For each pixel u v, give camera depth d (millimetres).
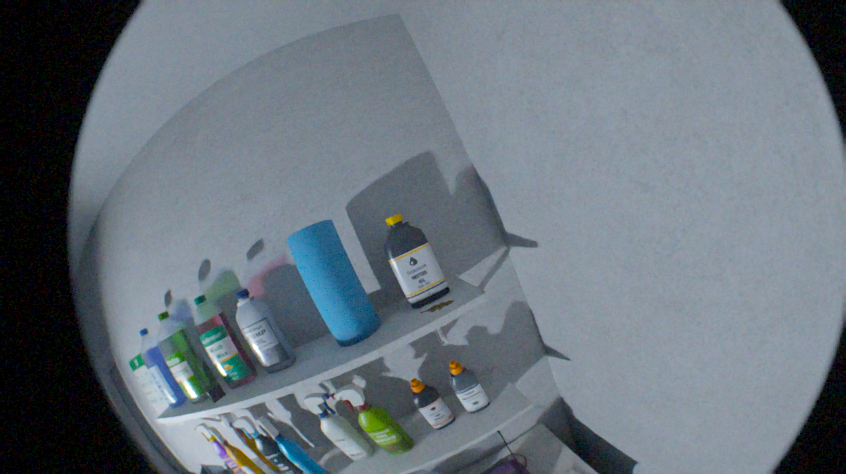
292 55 549
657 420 341
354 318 464
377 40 650
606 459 633
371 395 625
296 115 571
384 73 662
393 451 476
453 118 721
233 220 504
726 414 149
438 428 550
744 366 139
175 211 405
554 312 666
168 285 379
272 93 536
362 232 642
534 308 781
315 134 595
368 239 647
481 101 548
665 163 233
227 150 488
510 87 435
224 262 488
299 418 531
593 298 481
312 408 457
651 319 336
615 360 465
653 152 243
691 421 235
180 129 391
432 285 542
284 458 379
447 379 709
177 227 410
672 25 123
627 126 262
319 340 560
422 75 704
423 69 706
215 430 281
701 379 227
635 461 434
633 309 375
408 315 520
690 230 228
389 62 667
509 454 710
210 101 440
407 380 666
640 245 322
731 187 152
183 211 422
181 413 187
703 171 184
